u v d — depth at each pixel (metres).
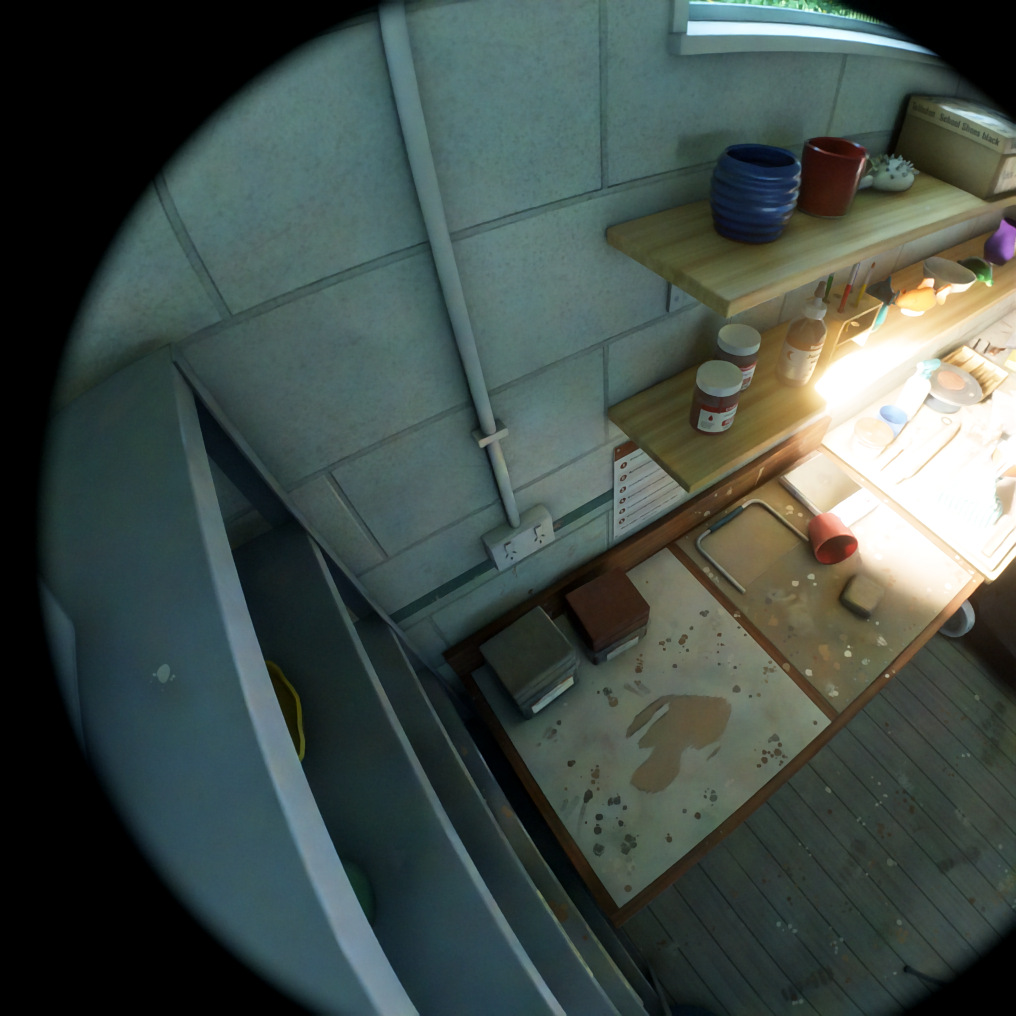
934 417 1.558
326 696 0.419
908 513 1.345
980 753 1.633
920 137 0.686
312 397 0.488
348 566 0.682
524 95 0.406
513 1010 0.293
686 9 0.410
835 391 0.812
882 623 1.149
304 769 0.383
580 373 0.701
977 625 1.782
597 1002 0.463
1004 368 1.725
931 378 1.554
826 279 0.916
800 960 1.306
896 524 1.313
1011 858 1.420
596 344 0.681
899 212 0.608
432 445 0.629
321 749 0.393
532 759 0.985
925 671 1.818
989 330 1.870
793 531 1.301
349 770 0.384
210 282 0.361
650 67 0.448
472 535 0.805
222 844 0.160
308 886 0.155
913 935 1.319
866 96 0.633
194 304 0.363
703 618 1.161
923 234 0.602
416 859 0.348
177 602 0.218
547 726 1.023
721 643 1.125
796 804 1.569
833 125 0.643
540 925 0.507
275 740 0.195
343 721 0.407
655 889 0.852
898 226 0.580
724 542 1.282
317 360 0.465
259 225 0.356
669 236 0.544
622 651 1.107
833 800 1.571
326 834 0.187
